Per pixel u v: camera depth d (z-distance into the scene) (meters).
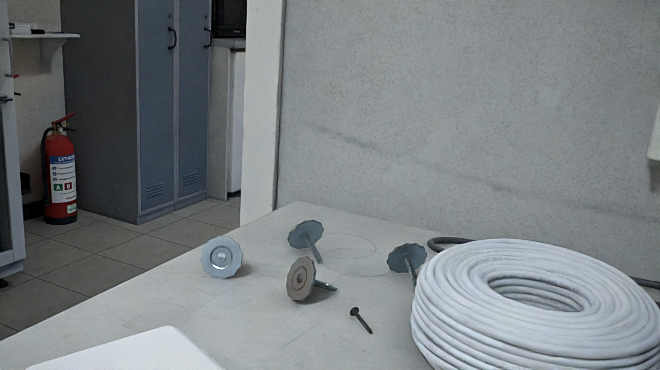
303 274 0.500
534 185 0.653
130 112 2.867
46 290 2.300
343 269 0.569
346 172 0.754
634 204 0.612
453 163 0.689
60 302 2.219
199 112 3.264
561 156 0.634
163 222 3.083
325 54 0.732
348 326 0.467
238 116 3.408
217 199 3.500
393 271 0.573
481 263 0.465
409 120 0.702
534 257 0.482
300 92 0.759
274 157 0.786
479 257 0.473
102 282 2.396
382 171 0.731
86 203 3.149
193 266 0.552
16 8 2.731
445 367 0.394
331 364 0.416
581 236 0.642
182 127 3.163
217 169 3.452
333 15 0.716
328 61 0.732
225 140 3.381
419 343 0.423
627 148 0.604
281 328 0.457
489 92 0.653
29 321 2.078
